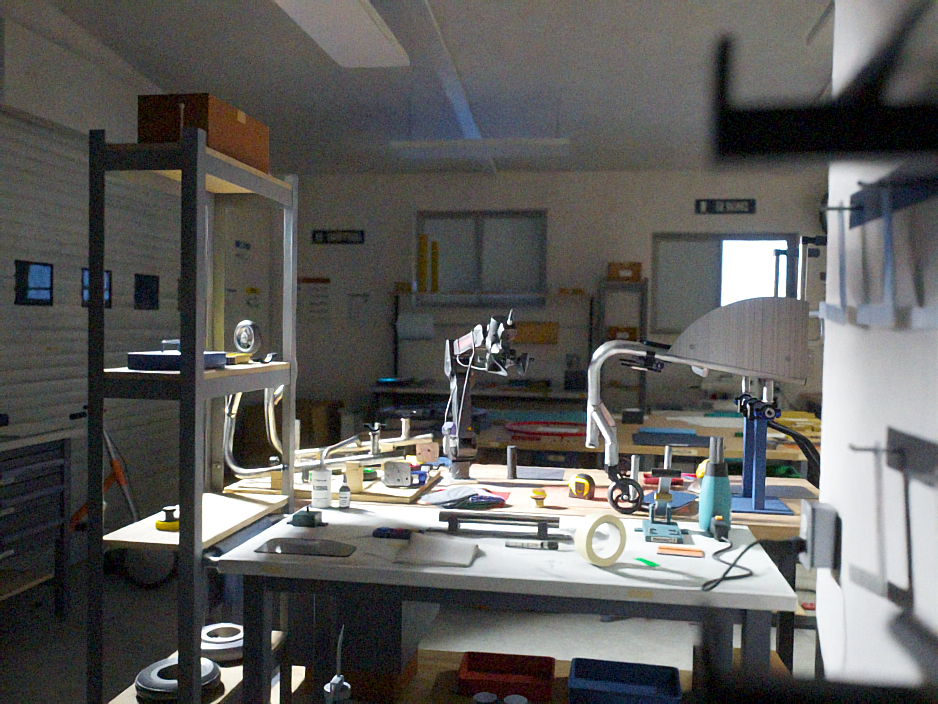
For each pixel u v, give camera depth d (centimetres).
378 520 221.4
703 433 452.0
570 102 582.8
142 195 560.8
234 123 207.5
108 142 490.8
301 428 666.1
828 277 158.6
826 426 157.6
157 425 577.8
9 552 358.7
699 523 218.4
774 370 227.3
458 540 192.8
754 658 169.7
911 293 115.4
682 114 597.1
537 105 590.4
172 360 192.5
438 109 604.8
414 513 230.4
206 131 194.8
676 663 357.9
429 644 374.2
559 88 559.7
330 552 188.6
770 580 174.4
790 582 288.3
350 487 246.5
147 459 566.0
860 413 137.0
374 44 389.0
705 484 216.6
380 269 764.9
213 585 199.7
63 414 478.4
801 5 441.0
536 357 744.3
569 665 296.7
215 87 579.7
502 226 760.6
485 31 483.1
